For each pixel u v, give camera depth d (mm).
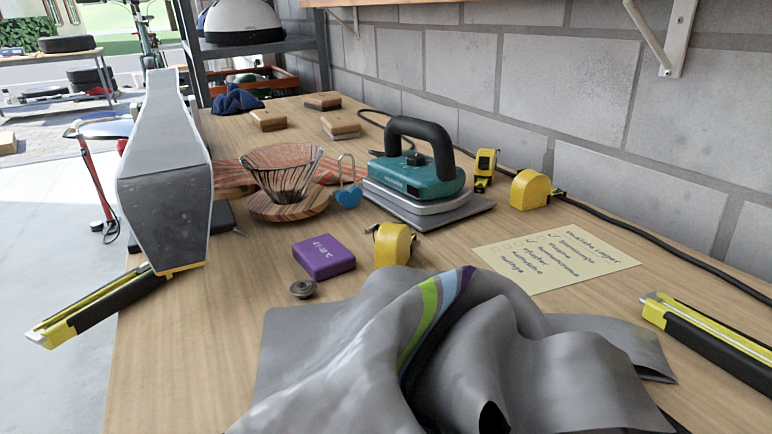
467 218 604
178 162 522
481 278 344
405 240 495
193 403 348
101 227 2664
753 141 443
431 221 576
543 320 337
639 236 534
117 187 467
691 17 465
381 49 1174
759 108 432
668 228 547
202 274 517
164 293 487
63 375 1599
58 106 6628
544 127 700
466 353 272
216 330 426
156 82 1144
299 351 389
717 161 478
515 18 703
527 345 329
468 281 342
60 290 2104
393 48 1110
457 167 619
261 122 1071
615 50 558
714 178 486
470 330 292
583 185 654
